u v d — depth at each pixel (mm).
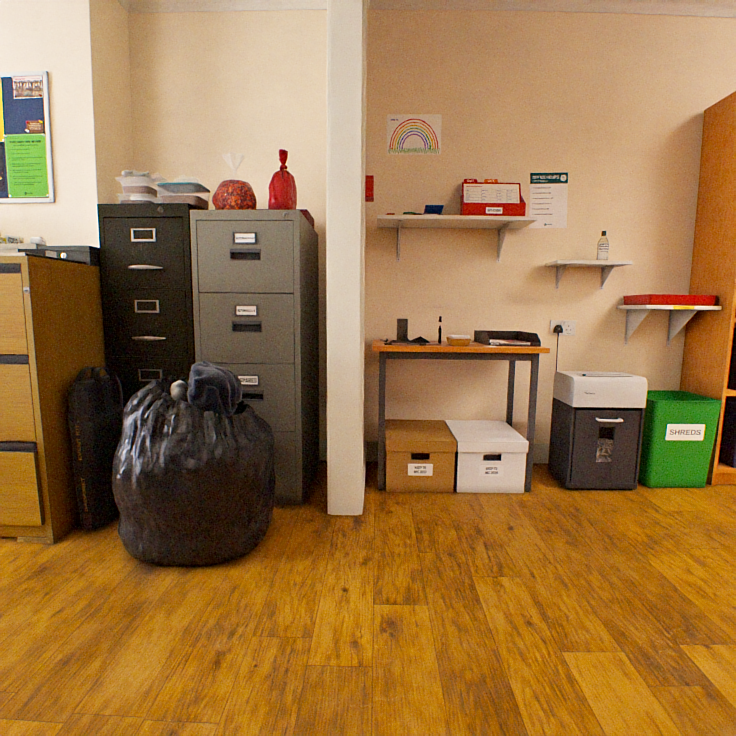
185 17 2286
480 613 1270
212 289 1861
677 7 2222
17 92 2015
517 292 2446
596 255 2412
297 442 1941
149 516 1440
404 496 2086
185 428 1433
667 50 2265
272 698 977
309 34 2288
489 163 2359
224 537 1486
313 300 2252
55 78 2014
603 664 1077
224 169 2387
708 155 2256
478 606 1301
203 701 965
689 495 2103
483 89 2309
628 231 2392
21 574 1415
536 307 2455
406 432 2238
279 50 2301
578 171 2355
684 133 2318
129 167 2351
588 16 2251
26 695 962
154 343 1906
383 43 2288
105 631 1172
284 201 1860
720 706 950
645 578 1436
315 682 1023
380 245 2426
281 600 1320
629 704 961
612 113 2313
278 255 1837
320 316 2483
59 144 2053
